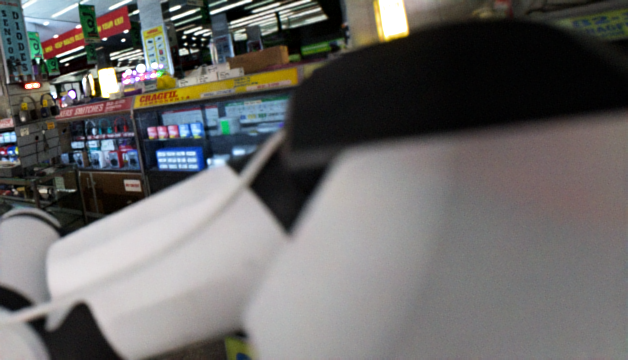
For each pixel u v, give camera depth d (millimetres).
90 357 178
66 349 175
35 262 226
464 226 53
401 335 51
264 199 163
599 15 1386
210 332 171
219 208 163
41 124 2345
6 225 273
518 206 51
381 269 62
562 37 117
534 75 111
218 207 163
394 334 52
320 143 144
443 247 54
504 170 63
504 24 137
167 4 10968
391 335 53
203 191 189
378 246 65
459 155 74
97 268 196
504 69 120
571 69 106
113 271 189
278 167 168
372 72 162
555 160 61
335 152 137
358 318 60
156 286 175
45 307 165
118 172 3273
